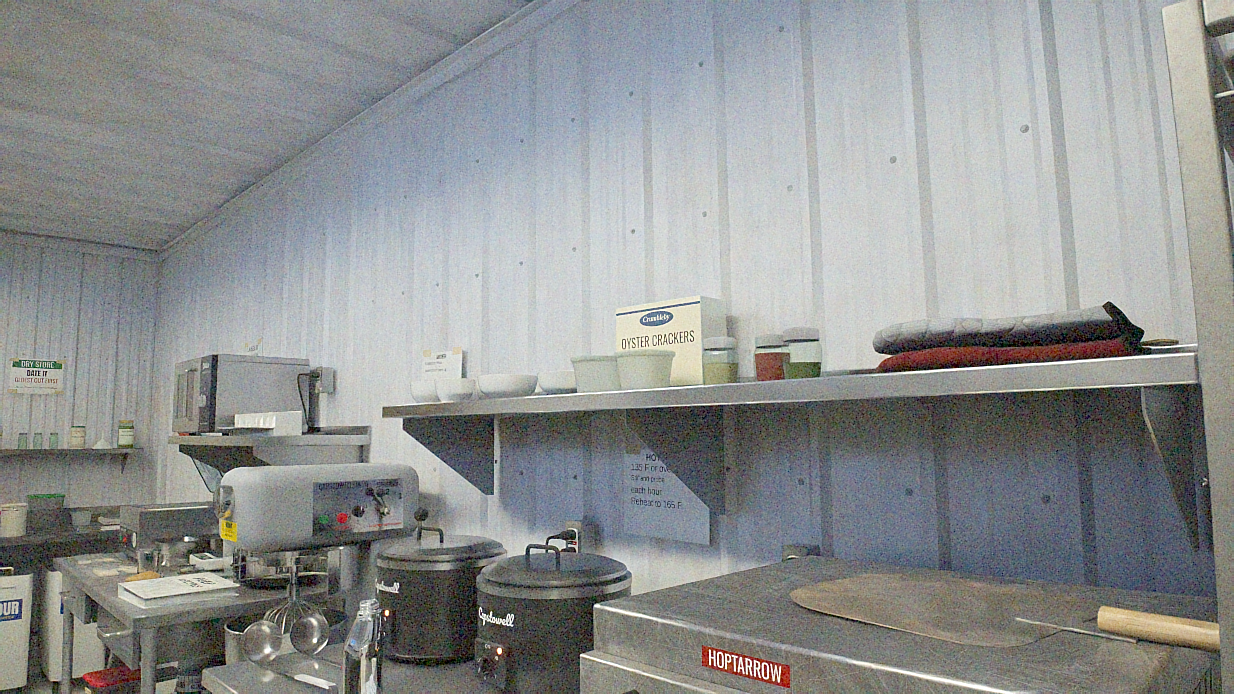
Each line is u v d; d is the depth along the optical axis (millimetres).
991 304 1294
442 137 2589
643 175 1891
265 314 3666
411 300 2682
